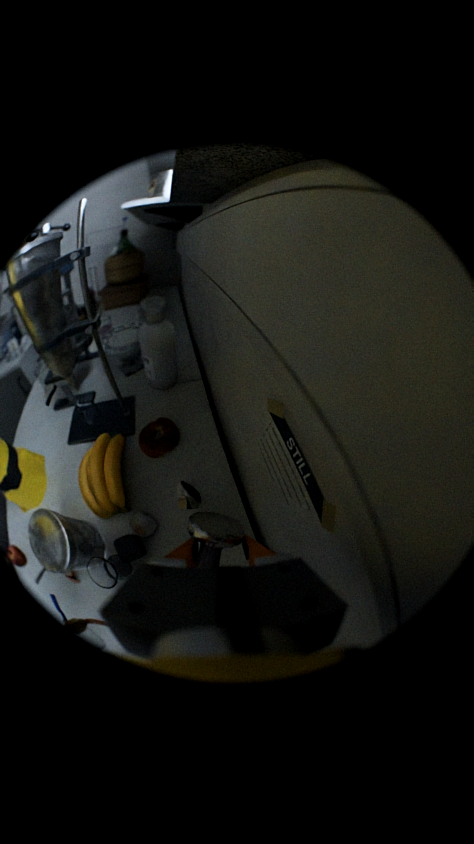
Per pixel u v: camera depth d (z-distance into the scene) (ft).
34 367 2.121
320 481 0.505
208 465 1.293
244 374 0.942
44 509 0.475
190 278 2.140
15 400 1.915
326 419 0.273
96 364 1.723
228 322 1.025
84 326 0.671
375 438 0.187
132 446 1.263
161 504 1.059
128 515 0.956
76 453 1.100
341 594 0.351
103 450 0.970
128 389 1.582
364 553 0.186
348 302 0.180
